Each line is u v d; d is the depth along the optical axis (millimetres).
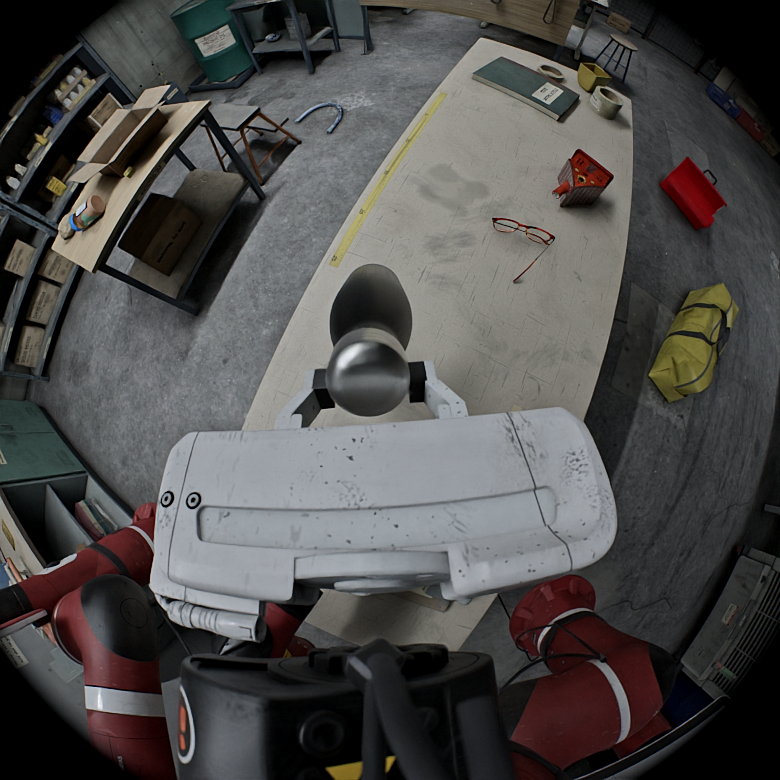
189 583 87
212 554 94
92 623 192
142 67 1272
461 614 517
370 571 80
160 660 990
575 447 115
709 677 712
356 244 599
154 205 1181
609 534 83
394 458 120
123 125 800
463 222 588
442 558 91
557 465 112
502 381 555
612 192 574
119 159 773
